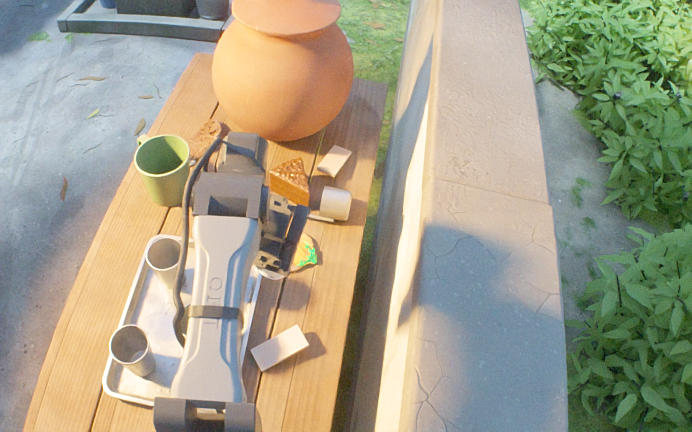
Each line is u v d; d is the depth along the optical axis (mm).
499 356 644
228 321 441
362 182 1165
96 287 924
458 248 719
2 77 2194
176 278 454
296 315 971
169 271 873
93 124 2103
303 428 865
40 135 2026
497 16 1108
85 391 820
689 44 2011
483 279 700
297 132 1077
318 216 1069
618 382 1657
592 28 2564
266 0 918
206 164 554
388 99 2472
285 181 1052
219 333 433
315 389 904
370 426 1019
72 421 787
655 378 1502
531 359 649
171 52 2431
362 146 1223
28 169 1920
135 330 813
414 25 2176
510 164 840
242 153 554
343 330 972
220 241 467
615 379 1787
